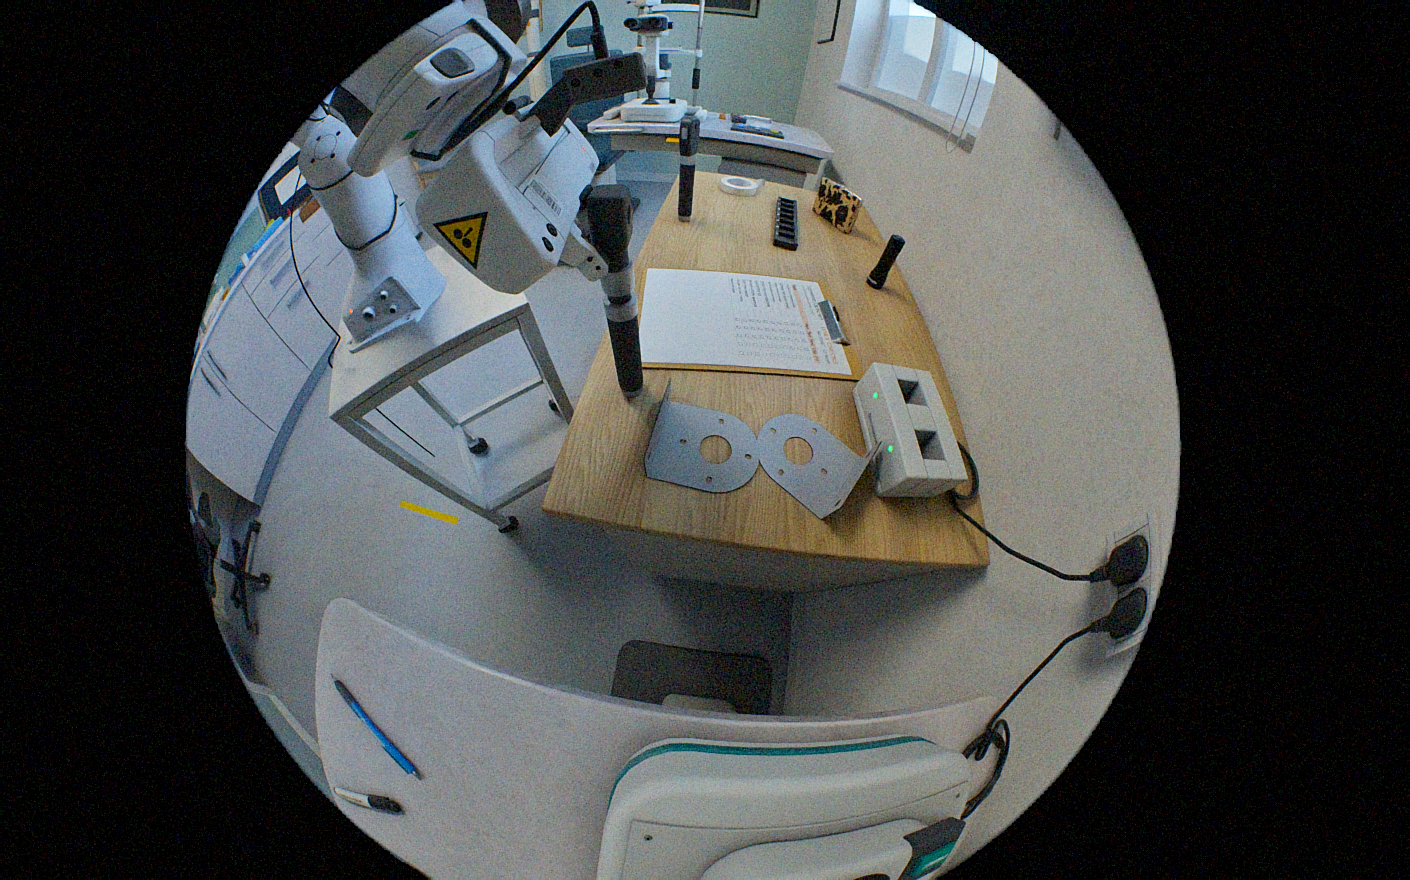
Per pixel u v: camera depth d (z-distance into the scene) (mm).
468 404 1226
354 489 1013
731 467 342
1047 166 160
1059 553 210
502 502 846
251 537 799
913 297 530
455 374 1296
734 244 556
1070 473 213
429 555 939
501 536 995
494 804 151
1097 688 84
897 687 413
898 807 104
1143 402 108
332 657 181
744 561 464
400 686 187
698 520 316
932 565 313
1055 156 132
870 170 709
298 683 574
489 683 203
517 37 121
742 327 439
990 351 353
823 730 198
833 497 332
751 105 1683
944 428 311
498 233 118
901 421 310
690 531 311
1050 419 248
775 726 201
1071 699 115
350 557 889
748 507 325
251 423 784
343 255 1174
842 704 548
